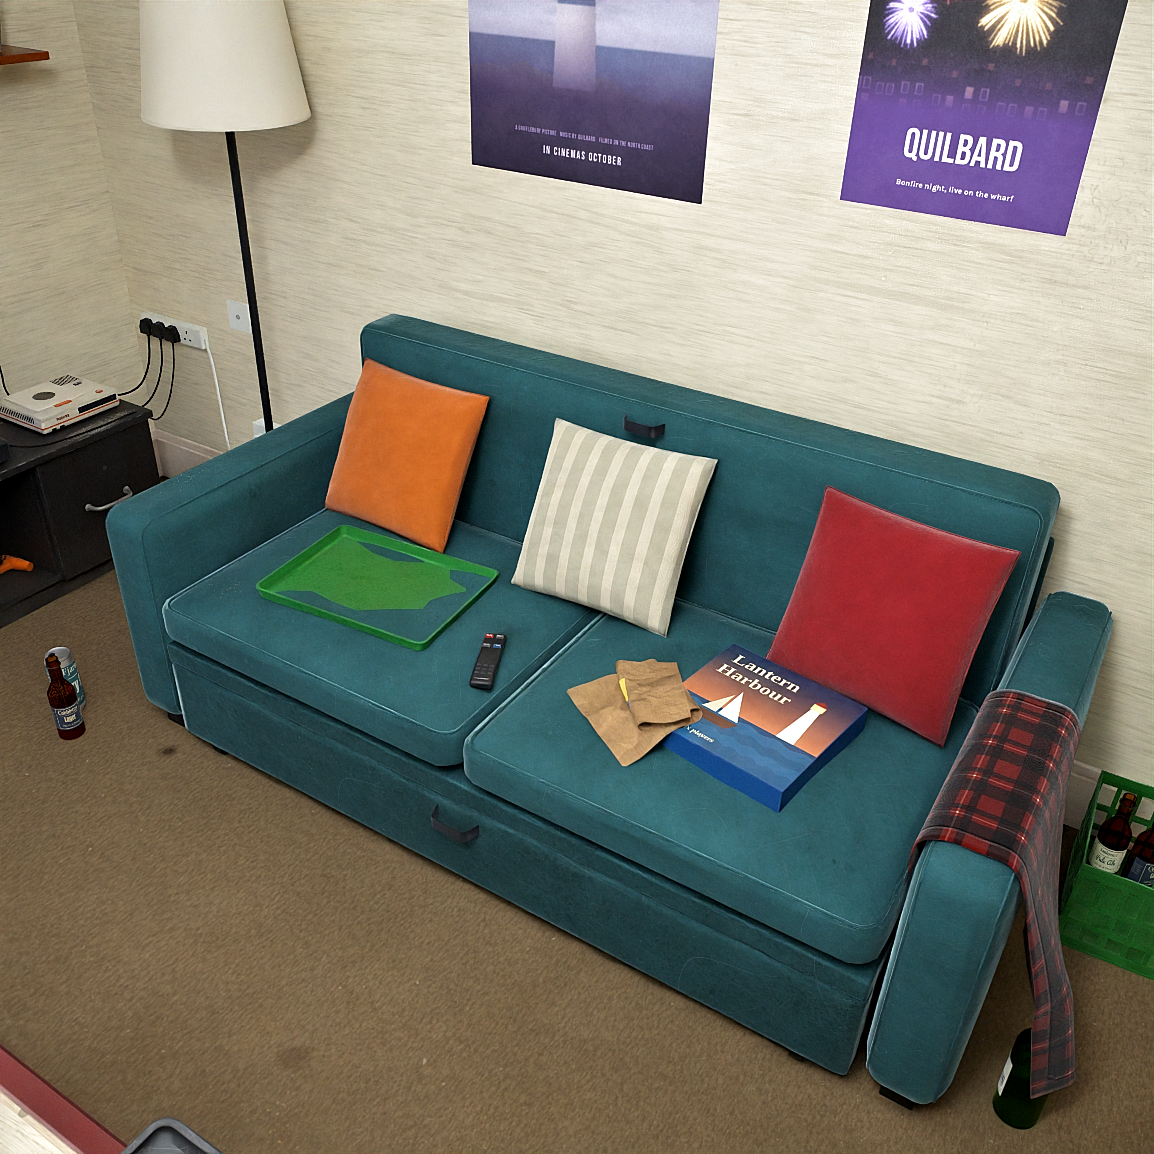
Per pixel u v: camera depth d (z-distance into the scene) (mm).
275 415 3313
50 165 3083
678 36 2145
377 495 2535
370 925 2166
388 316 2691
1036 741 1766
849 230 2137
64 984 2033
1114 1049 1978
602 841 1899
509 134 2446
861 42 1974
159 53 2350
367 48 2547
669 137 2248
